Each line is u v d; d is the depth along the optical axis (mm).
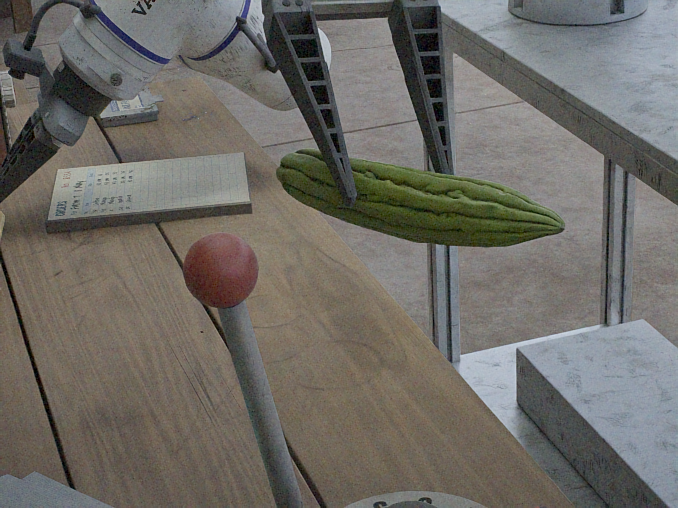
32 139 1401
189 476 1014
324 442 1045
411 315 2841
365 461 1019
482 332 2758
